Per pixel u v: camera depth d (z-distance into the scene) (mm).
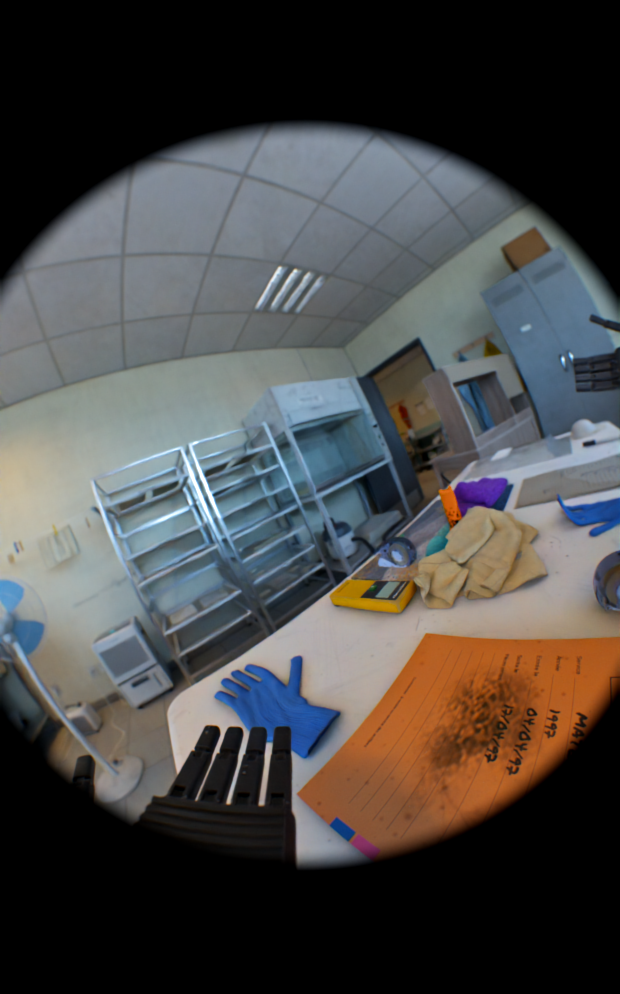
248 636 1960
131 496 1447
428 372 5447
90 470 1709
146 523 1904
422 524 686
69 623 1393
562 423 1598
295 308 2299
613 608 139
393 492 3310
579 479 396
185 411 2246
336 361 3533
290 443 2031
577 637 151
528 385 1732
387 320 2960
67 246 673
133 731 1046
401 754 146
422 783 113
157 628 1364
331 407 2303
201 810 68
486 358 1546
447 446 5317
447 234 1584
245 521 2358
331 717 214
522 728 111
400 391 6250
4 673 954
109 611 1596
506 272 1636
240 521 2354
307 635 421
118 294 1190
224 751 130
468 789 91
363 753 161
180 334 1946
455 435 1583
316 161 780
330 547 2369
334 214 1231
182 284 1413
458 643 239
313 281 1959
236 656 1701
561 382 1481
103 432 1807
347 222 1331
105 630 1540
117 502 1392
